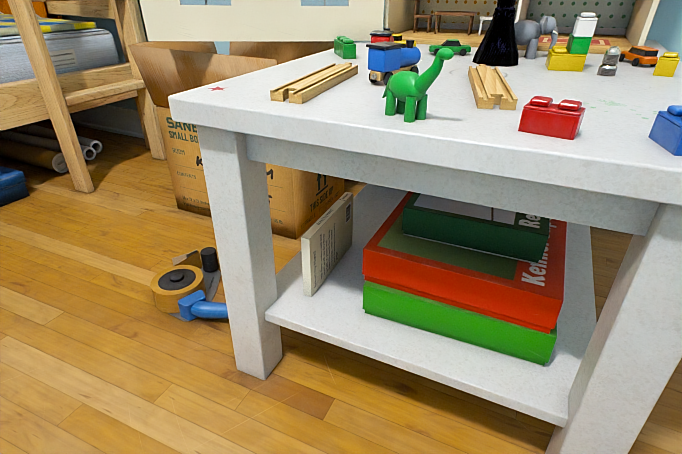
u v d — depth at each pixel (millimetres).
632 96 522
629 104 490
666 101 500
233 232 599
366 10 909
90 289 954
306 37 920
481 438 654
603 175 349
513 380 575
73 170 1342
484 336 607
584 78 614
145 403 703
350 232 835
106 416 683
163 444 642
